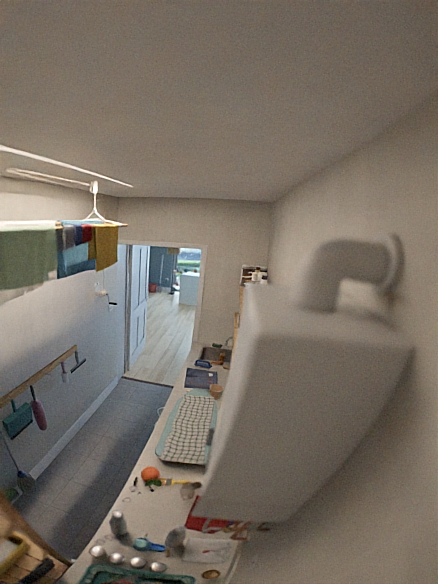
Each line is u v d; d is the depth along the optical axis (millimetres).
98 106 492
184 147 809
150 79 370
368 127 397
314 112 408
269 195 1858
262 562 346
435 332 253
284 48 223
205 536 728
